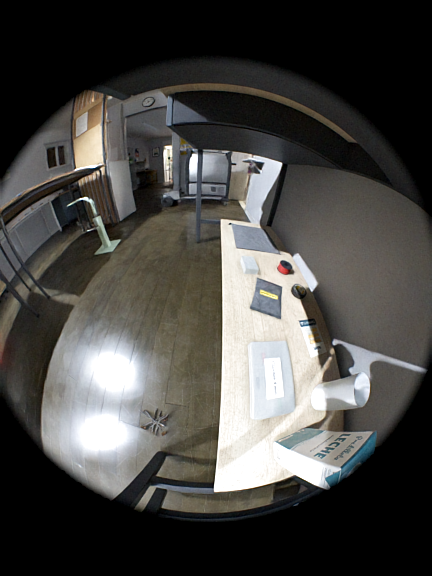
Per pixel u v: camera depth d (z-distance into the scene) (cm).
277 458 9.4
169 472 13.5
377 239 14.8
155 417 28.4
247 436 15.2
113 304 57.0
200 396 35.6
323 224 37.1
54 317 44.9
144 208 169.5
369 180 10.3
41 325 38.5
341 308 29.6
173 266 77.8
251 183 132.5
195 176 144.1
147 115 131.2
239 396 21.5
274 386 20.7
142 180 460.9
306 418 15.7
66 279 65.6
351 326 24.2
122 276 70.3
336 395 12.7
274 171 70.8
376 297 16.4
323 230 37.7
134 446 18.9
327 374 22.3
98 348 41.4
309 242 47.5
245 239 61.3
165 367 41.4
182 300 61.9
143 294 62.6
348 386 11.2
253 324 33.2
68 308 50.9
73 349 37.6
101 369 36.0
